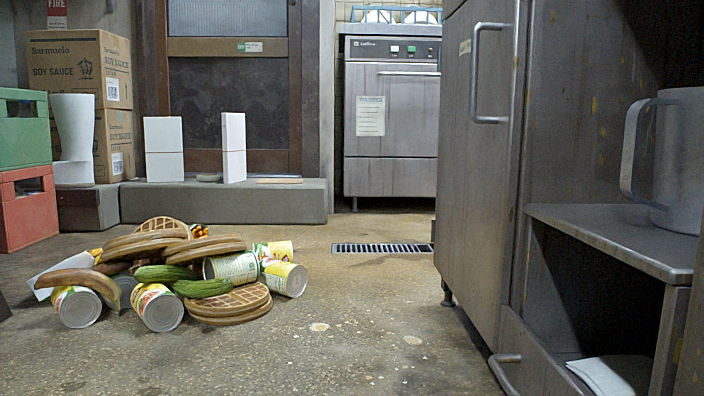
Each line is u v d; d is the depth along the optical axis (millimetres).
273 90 2038
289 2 1964
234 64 2012
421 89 1910
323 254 1389
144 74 1861
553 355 454
